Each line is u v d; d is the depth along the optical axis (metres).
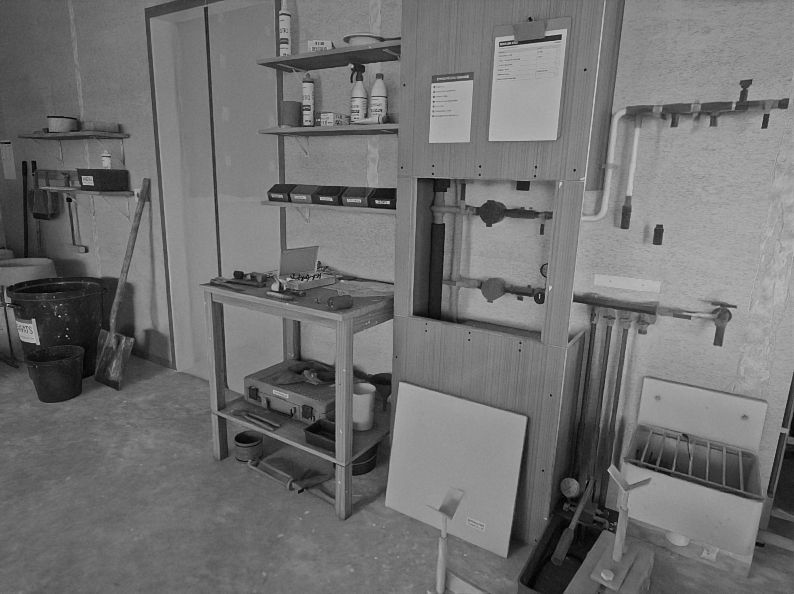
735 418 1.564
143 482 2.075
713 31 1.448
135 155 3.067
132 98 2.983
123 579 1.581
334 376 2.226
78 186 3.491
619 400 1.773
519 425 1.675
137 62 2.897
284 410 2.144
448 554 1.723
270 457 2.283
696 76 1.488
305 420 2.084
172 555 1.685
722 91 1.461
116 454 2.273
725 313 1.483
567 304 1.538
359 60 2.024
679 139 1.539
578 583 1.002
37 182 3.607
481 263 1.964
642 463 1.437
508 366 1.681
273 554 1.702
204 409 2.726
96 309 3.085
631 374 1.736
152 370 3.238
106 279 3.509
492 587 1.589
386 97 1.997
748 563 1.644
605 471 1.767
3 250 3.784
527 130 1.505
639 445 1.719
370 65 2.075
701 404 1.609
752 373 1.541
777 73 1.388
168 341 3.231
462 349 1.764
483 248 1.949
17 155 3.899
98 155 3.287
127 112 3.034
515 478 1.686
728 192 1.496
